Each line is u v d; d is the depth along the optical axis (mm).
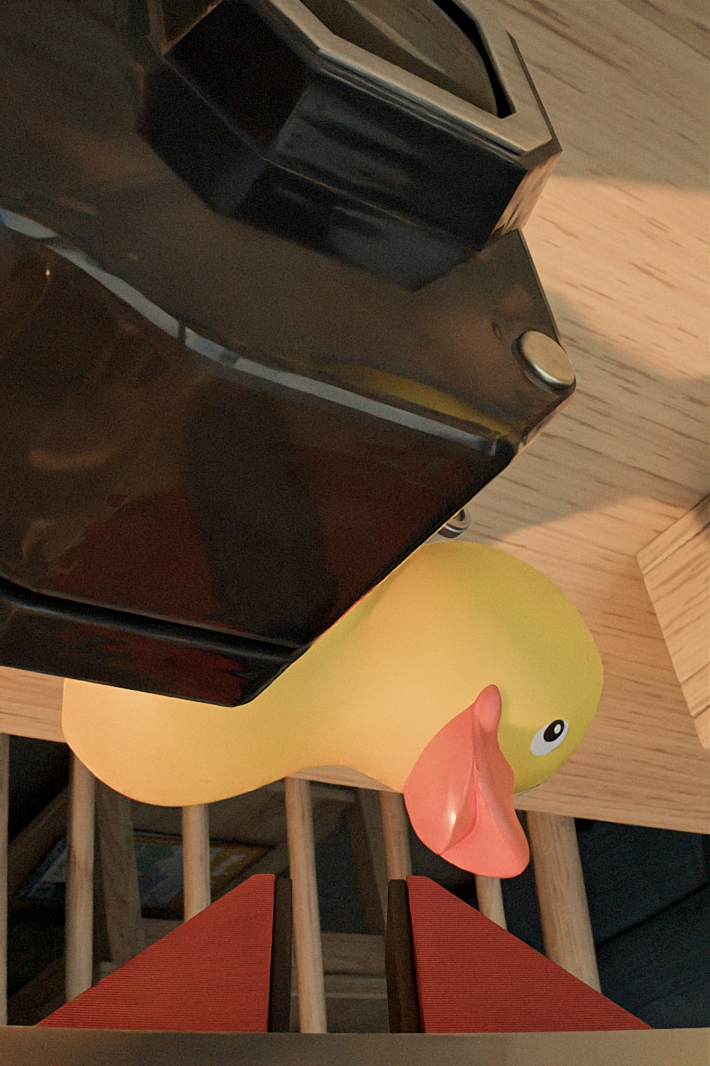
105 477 103
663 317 244
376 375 104
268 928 140
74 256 92
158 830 1805
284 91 111
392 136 116
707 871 1974
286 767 204
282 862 1968
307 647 132
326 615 124
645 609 329
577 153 210
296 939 712
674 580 296
